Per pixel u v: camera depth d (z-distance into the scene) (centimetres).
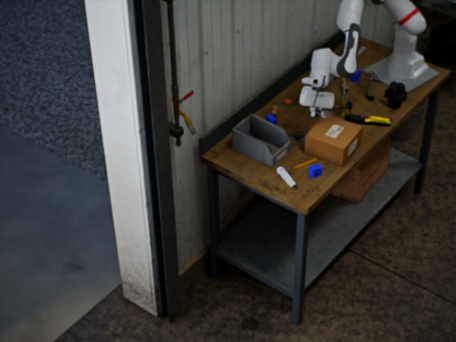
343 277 493.1
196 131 433.8
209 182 446.7
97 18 366.3
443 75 485.4
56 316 471.2
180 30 390.0
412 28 454.0
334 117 439.3
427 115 505.8
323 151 428.7
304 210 408.9
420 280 491.9
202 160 435.3
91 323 467.9
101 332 463.6
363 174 491.2
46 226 520.5
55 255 503.5
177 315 471.9
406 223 524.7
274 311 474.9
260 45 449.1
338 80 481.2
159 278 451.3
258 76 460.4
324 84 429.5
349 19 430.3
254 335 463.0
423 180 537.8
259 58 453.9
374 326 468.0
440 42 628.9
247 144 429.1
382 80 479.6
